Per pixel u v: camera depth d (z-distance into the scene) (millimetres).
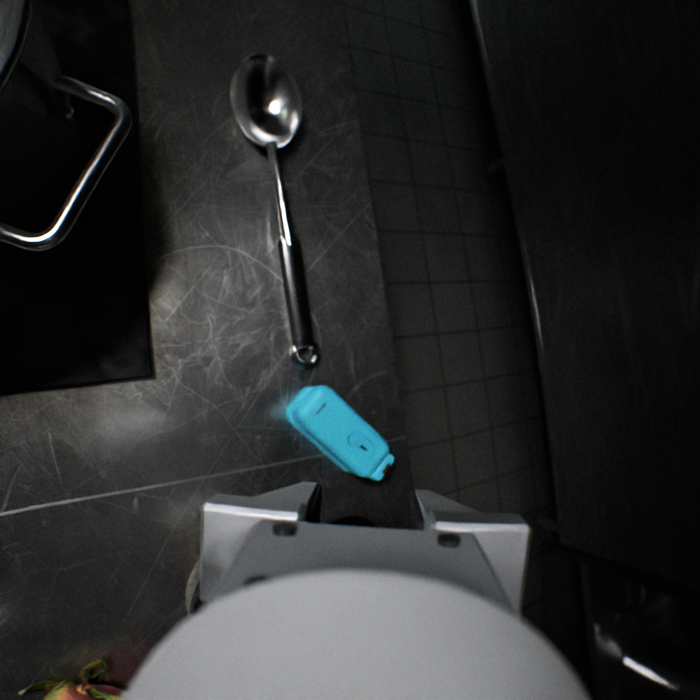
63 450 345
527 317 1903
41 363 344
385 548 107
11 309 338
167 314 395
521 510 1774
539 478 1837
